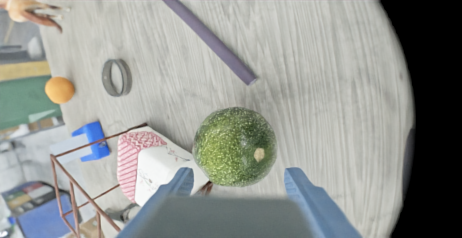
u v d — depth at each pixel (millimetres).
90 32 428
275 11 209
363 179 196
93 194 650
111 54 402
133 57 365
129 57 371
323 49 192
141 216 97
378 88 170
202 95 296
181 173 148
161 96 347
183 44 293
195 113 313
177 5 264
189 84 305
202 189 263
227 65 247
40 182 4593
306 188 106
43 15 431
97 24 405
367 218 200
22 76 1466
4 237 3097
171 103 338
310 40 197
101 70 399
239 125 187
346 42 177
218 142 189
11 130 2344
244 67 236
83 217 3280
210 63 275
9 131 2326
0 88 1379
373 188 191
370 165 189
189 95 311
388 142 174
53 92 490
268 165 191
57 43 540
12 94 1440
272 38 219
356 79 180
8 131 2317
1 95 1382
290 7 199
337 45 183
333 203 88
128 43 363
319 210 85
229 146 184
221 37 256
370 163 189
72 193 248
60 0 477
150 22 319
